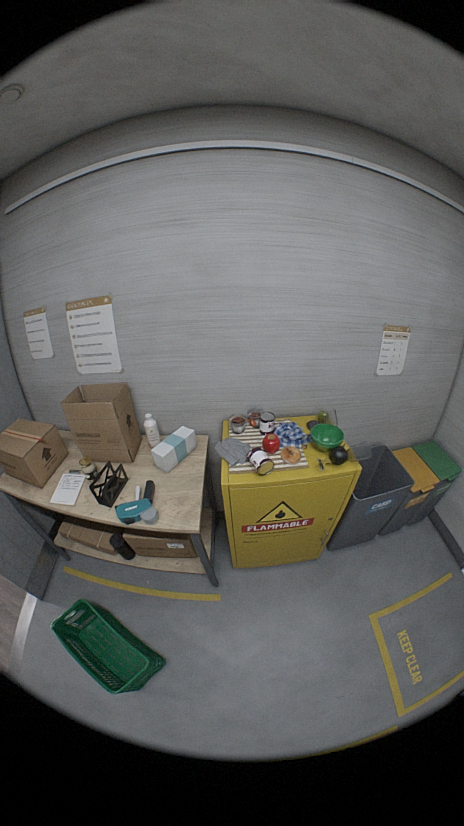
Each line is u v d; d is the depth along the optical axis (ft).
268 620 2.775
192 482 3.061
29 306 2.882
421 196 2.576
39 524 3.089
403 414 4.406
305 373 3.813
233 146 2.240
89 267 2.826
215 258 3.003
